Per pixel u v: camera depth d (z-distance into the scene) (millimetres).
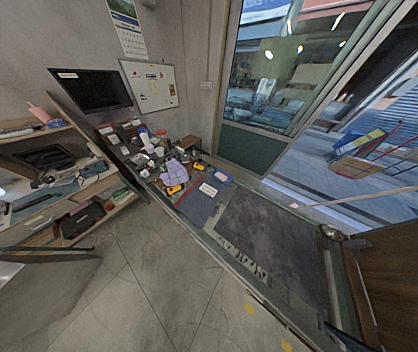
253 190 634
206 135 1999
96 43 750
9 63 546
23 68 583
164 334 697
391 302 263
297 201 1552
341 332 235
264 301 564
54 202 623
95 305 774
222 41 1039
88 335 676
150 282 887
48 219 627
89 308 762
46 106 707
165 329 713
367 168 1782
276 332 716
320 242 535
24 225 552
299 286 324
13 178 729
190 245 1108
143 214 1336
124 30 825
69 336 668
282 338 697
